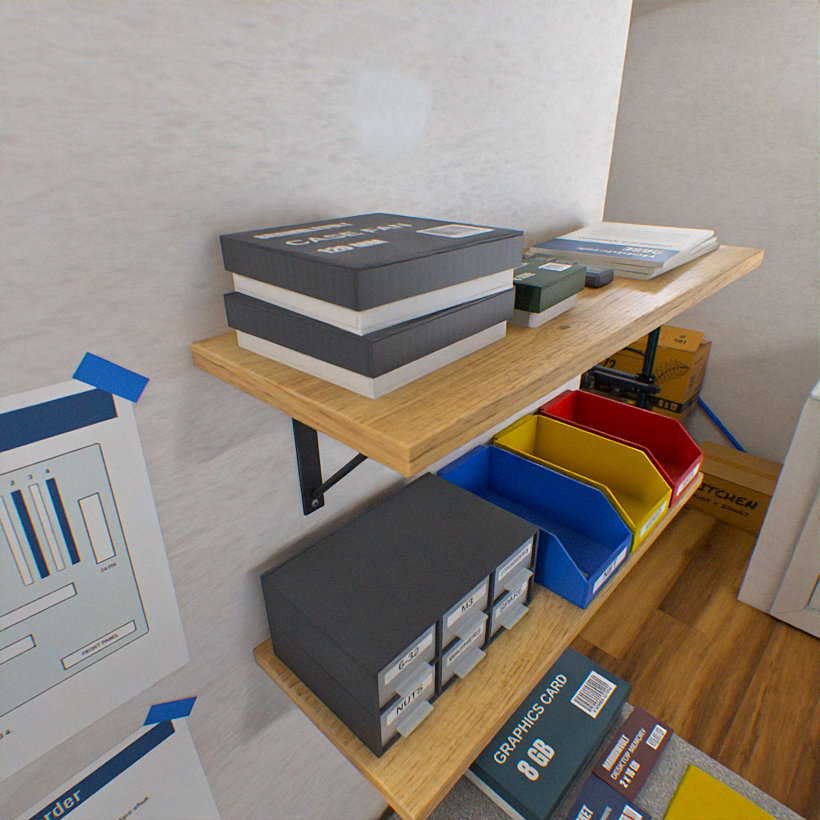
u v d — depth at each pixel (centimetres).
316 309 31.7
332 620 44.6
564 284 42.8
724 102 237.9
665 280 53.6
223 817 59.1
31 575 36.8
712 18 230.9
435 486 61.0
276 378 33.8
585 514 66.9
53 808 43.5
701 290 52.6
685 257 59.7
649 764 90.2
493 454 74.1
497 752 88.2
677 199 263.3
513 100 58.0
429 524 55.2
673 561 239.9
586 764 92.2
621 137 271.1
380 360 29.9
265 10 36.8
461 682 50.8
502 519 55.7
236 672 53.9
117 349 36.5
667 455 82.2
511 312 38.9
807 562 194.8
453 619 47.2
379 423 28.5
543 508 71.2
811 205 229.4
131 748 47.3
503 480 74.5
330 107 42.5
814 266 235.6
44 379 33.9
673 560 240.5
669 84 249.7
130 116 33.0
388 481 62.3
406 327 30.7
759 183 239.1
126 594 42.4
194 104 35.3
